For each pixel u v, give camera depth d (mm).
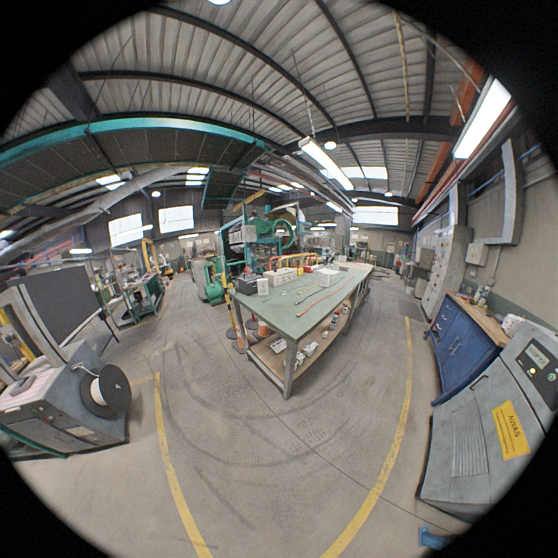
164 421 463
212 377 1005
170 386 801
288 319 545
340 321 1439
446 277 790
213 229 7491
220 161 1173
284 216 4640
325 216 8055
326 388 849
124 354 966
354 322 1682
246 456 368
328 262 1600
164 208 5071
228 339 1564
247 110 918
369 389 709
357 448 303
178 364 1085
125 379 452
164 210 5124
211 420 597
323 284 889
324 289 843
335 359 1139
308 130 1492
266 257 3375
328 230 8089
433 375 460
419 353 787
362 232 6181
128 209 3472
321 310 592
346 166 2816
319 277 1121
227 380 991
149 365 958
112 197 846
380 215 4964
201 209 2253
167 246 5910
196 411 642
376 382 743
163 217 5243
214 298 2472
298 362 867
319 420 591
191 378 951
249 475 241
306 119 1114
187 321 1942
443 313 632
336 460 275
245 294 822
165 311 2270
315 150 589
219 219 7771
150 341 1349
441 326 612
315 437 471
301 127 1422
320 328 1367
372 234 5701
